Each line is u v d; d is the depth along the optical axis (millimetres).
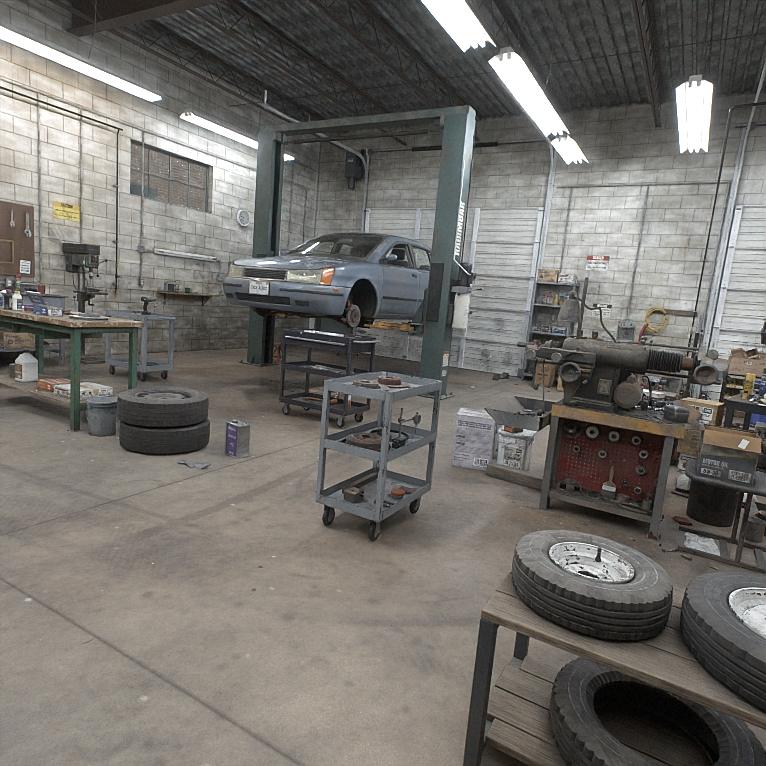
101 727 1511
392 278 7254
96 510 2862
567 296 9339
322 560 2537
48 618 1955
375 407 6146
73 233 7563
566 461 3563
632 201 8916
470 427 4119
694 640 1290
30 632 1874
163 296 8970
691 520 3496
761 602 1412
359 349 5058
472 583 2451
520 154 9748
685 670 1253
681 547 3006
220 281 9979
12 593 2085
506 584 1560
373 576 2434
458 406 6653
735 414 7710
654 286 8859
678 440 4861
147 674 1721
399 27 7009
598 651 1291
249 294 6441
